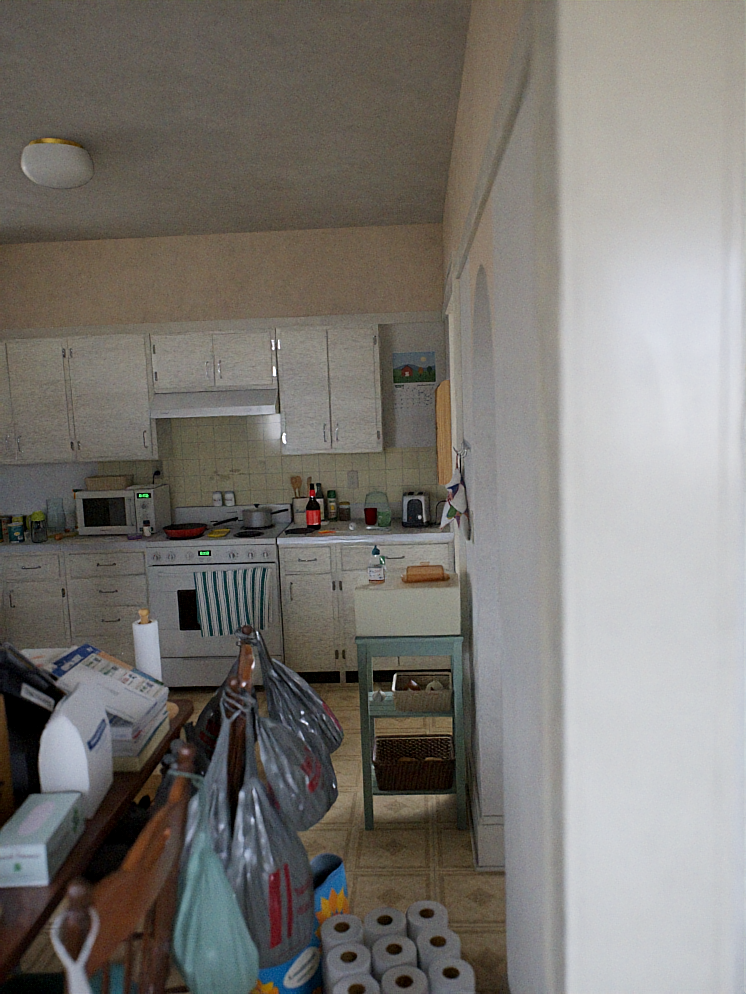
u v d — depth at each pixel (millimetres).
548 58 913
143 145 3256
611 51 851
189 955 1626
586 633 932
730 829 954
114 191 3930
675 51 848
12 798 1846
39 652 2350
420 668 4672
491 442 2673
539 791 1329
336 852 2994
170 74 2570
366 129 3166
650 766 949
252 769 2014
